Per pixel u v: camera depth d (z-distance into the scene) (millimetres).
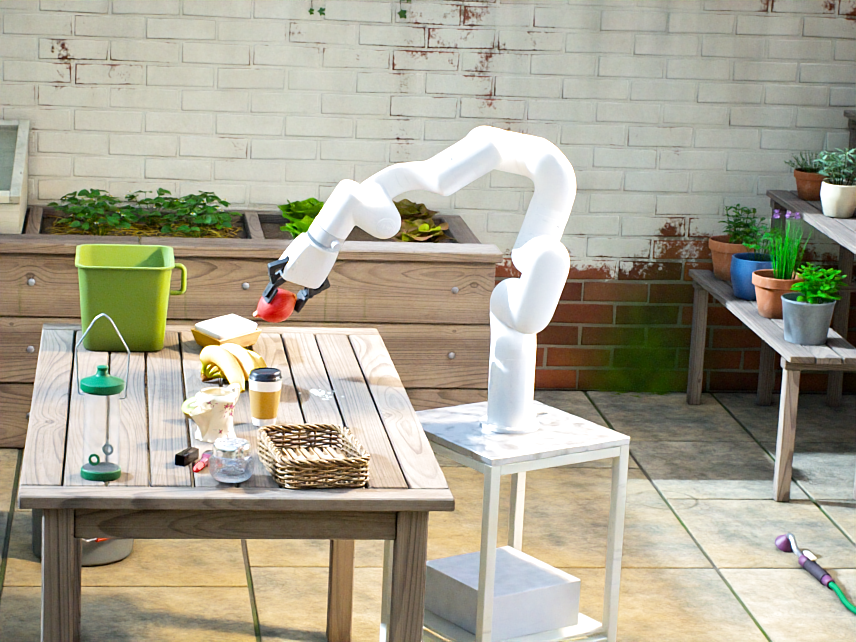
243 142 7479
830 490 6804
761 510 6582
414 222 7130
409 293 6874
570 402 7648
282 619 5547
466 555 5066
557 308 7736
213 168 7489
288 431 4311
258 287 6814
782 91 7665
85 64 7361
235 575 5837
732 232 7321
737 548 6235
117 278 4963
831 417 7619
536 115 7580
